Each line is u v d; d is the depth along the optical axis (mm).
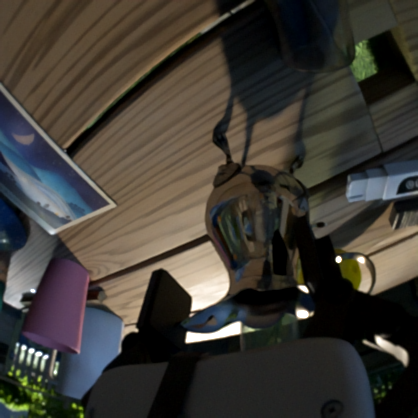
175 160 203
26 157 200
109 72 152
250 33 134
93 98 166
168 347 129
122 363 118
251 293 156
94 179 219
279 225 139
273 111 170
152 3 122
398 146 185
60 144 193
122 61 147
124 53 144
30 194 233
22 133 182
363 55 738
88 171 212
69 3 117
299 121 174
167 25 132
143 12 125
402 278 340
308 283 96
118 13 125
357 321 78
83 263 322
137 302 399
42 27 125
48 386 3126
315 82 152
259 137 185
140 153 199
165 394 70
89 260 315
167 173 212
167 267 314
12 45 131
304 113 169
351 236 263
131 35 136
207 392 67
